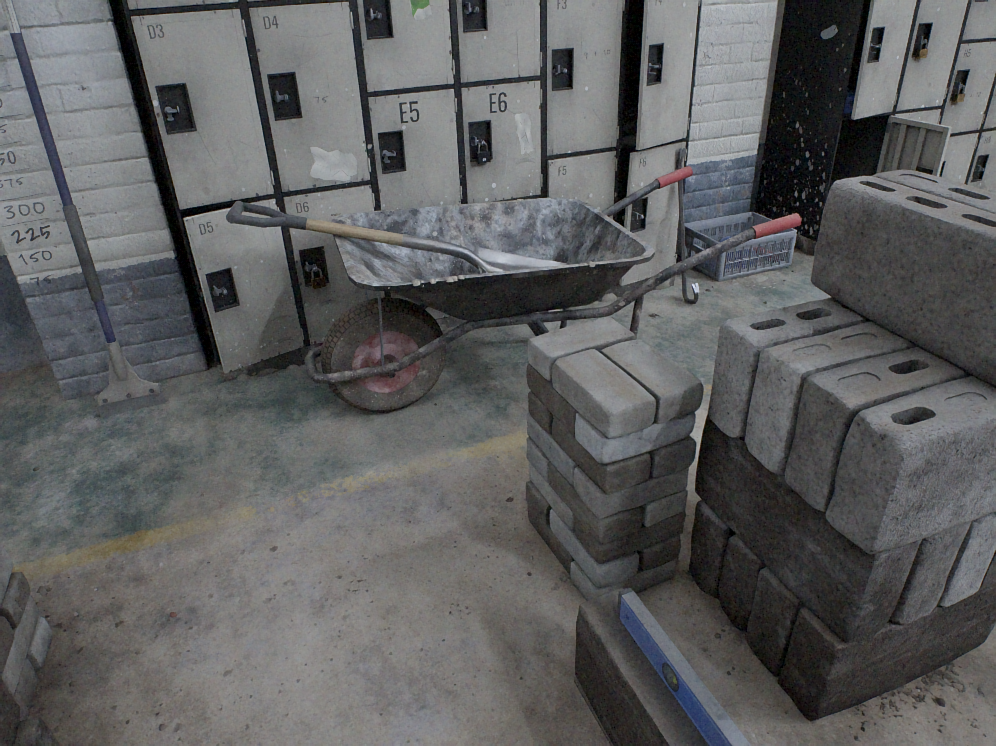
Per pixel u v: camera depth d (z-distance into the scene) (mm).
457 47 2170
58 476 1963
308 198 2211
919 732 1229
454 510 1789
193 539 1727
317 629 1479
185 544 1712
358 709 1314
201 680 1378
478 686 1349
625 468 1319
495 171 2409
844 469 1035
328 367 2031
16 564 1667
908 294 1135
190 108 1957
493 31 2189
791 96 3094
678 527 1488
